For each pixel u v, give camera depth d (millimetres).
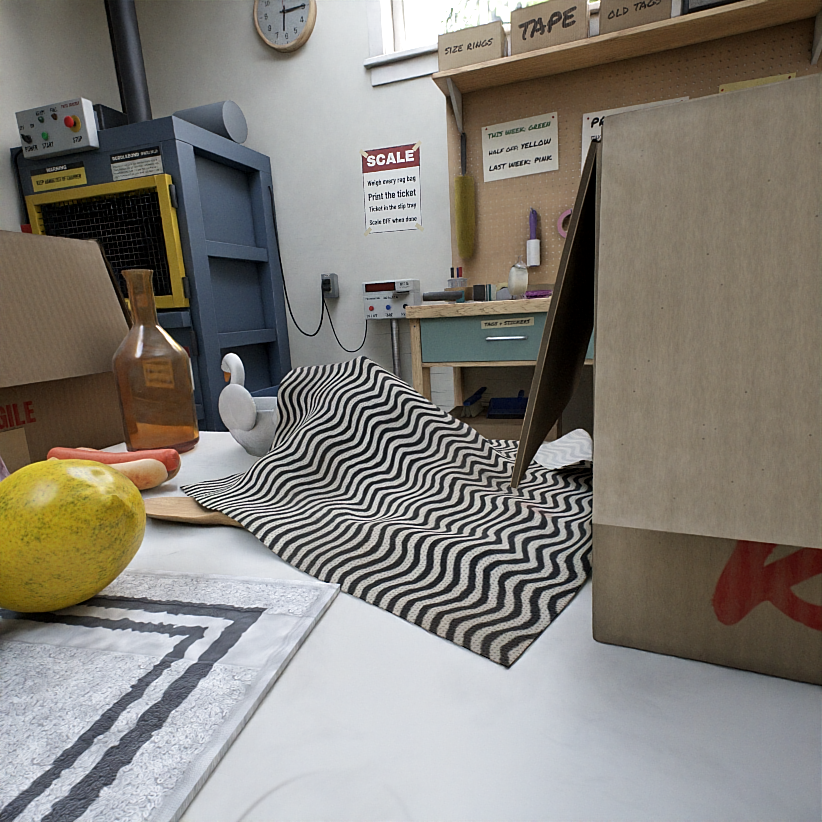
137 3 2644
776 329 172
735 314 177
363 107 2366
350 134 2409
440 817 164
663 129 188
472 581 290
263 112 2531
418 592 287
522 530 343
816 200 170
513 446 565
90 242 647
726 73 1877
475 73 2000
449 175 2257
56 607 273
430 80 2248
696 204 183
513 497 399
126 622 271
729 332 178
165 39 2631
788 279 172
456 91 2106
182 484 506
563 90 2053
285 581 302
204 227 2235
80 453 496
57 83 2483
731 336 177
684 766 177
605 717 198
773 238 174
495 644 241
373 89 2336
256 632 255
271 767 185
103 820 166
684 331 183
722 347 178
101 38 2695
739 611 213
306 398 528
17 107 2319
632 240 190
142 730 200
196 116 2325
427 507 385
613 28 1810
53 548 248
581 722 196
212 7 2516
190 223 2063
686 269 183
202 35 2560
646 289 188
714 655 221
